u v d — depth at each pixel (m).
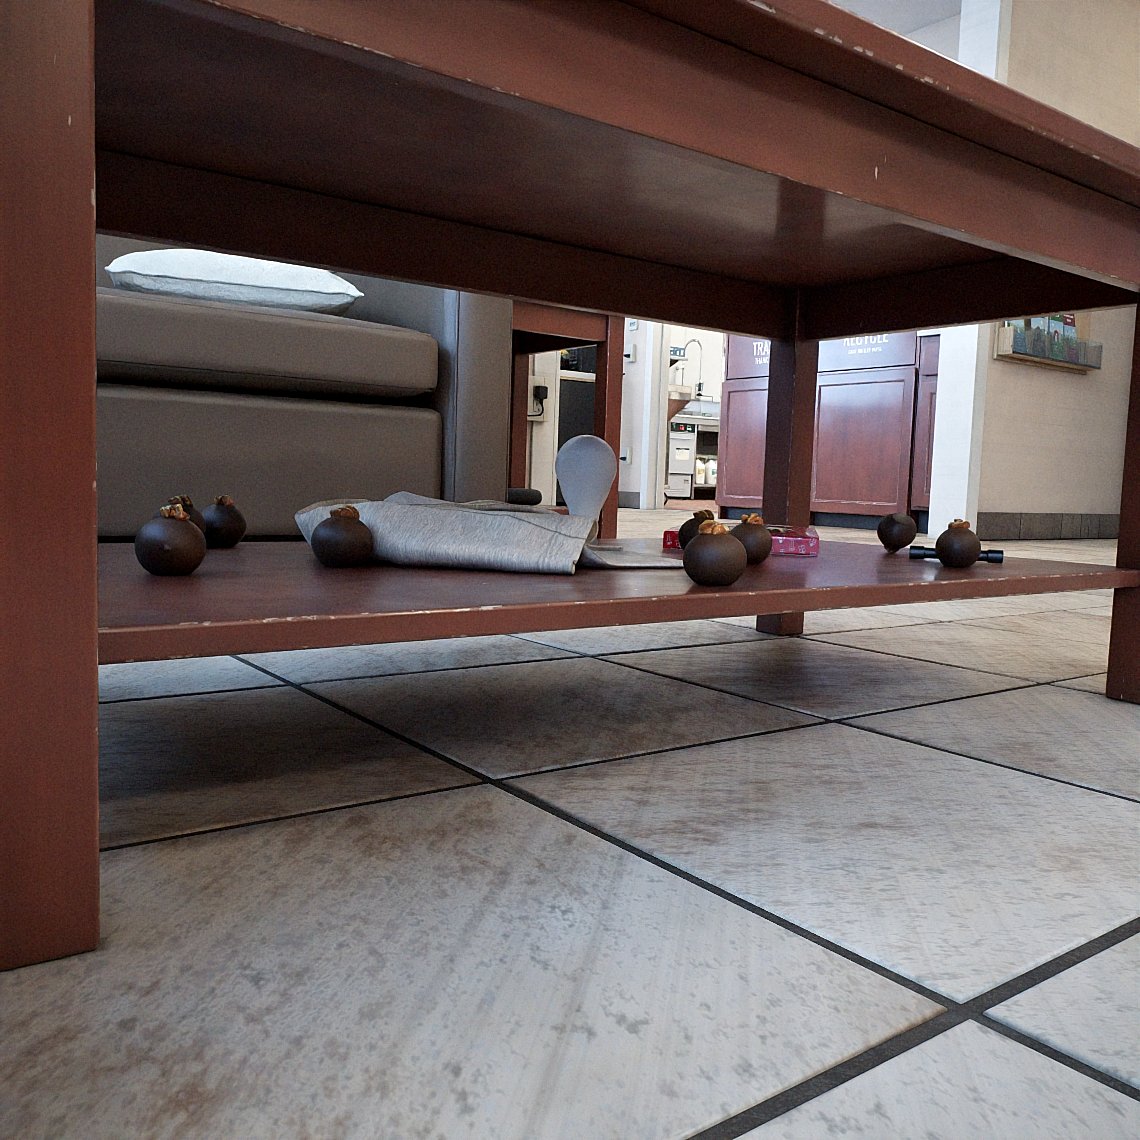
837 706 0.897
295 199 0.895
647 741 0.754
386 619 0.485
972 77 0.640
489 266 1.018
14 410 0.366
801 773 0.685
